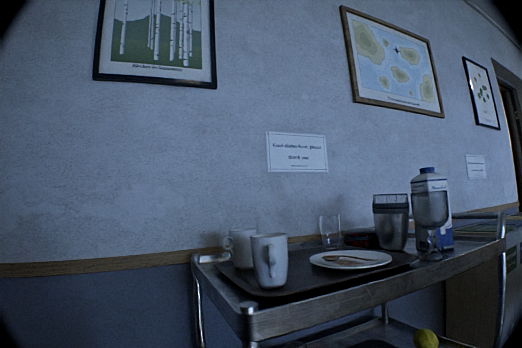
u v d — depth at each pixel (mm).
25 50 676
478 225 1308
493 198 1599
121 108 779
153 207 784
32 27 687
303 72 1067
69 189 698
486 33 1986
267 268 456
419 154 1303
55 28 718
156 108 821
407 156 1261
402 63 1331
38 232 652
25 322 603
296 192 986
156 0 848
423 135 1337
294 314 341
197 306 716
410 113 1315
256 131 950
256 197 919
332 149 1078
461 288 1168
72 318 658
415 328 870
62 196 688
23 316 604
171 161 820
